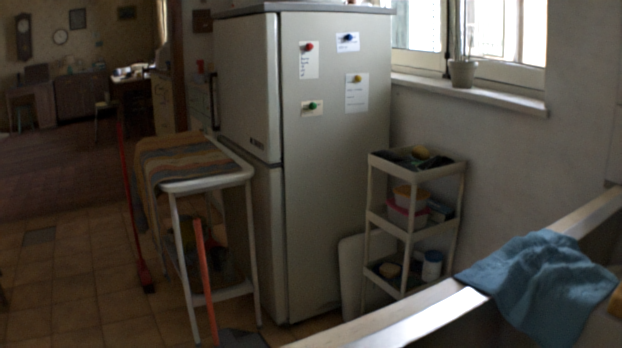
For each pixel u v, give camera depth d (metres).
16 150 4.668
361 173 1.652
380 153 1.447
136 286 2.007
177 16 2.794
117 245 2.413
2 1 5.094
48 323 1.641
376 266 1.631
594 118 0.937
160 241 1.484
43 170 3.847
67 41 5.913
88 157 4.246
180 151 1.707
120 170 3.794
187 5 2.816
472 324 0.511
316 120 1.484
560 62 1.000
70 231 2.564
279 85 1.386
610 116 0.889
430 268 1.511
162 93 3.894
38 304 1.768
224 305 1.891
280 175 1.486
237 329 1.654
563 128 1.037
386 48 1.540
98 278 2.051
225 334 1.585
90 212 2.869
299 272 1.647
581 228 0.682
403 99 1.649
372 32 1.489
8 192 3.247
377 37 1.506
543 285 0.515
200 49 2.970
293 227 1.569
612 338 0.421
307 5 1.333
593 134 0.949
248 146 1.589
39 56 5.737
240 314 1.829
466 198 1.439
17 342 1.474
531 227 1.194
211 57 3.030
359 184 1.663
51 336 1.559
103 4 6.026
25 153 4.502
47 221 2.698
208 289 1.406
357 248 1.677
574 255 0.568
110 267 2.166
